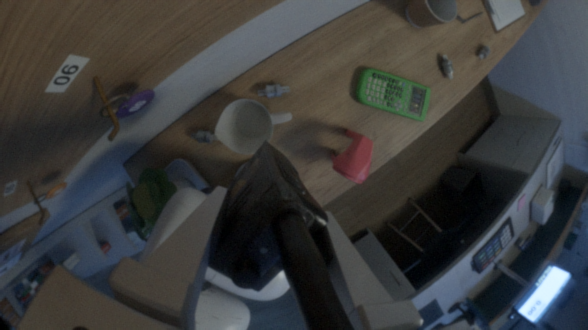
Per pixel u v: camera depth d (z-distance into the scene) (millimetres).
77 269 524
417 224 1575
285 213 83
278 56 492
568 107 799
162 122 399
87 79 89
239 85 484
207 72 315
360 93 498
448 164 1582
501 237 785
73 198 325
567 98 790
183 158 465
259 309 1445
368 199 1500
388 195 1520
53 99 71
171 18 108
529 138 1061
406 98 512
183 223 66
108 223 747
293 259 56
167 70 169
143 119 294
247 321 192
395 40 525
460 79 558
